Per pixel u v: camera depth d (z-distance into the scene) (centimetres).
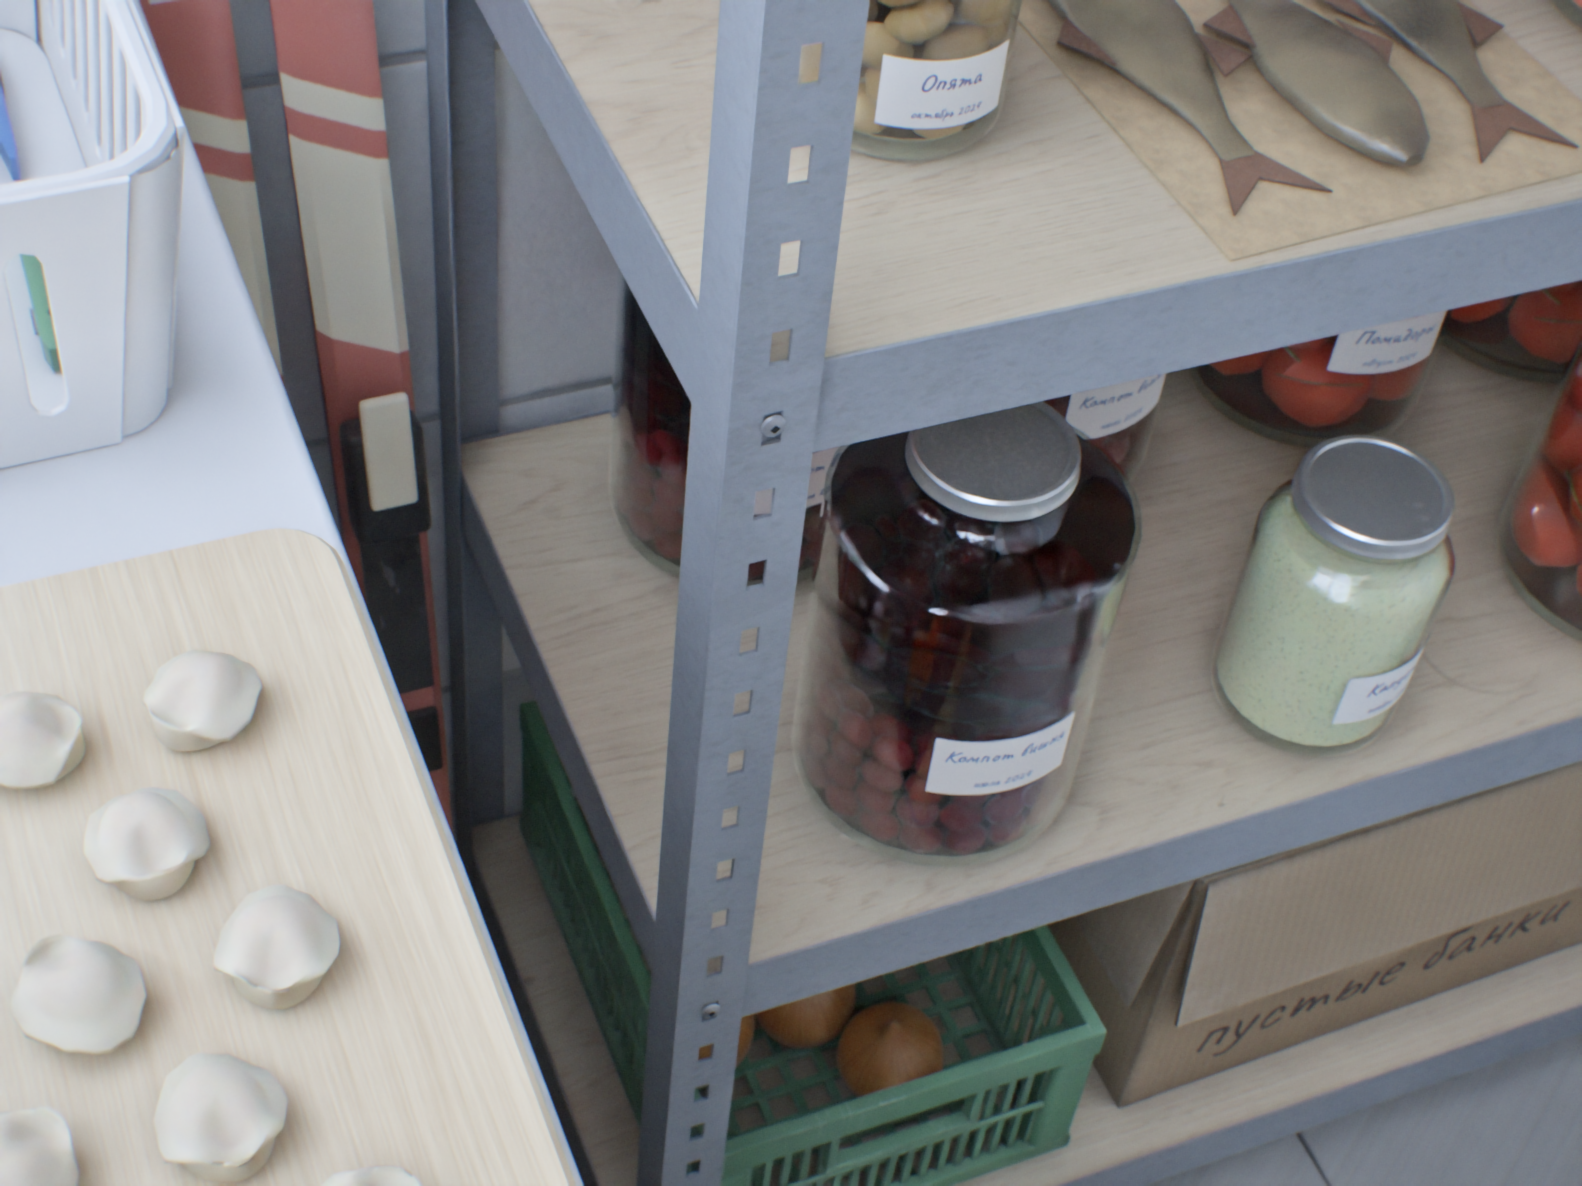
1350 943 145.3
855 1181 142.8
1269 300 91.6
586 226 130.8
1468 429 145.5
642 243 90.0
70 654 63.5
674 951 110.9
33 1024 54.4
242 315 75.9
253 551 66.7
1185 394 145.4
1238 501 139.2
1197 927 137.0
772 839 119.1
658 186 90.6
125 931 57.6
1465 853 144.0
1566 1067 173.0
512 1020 57.0
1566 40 103.3
